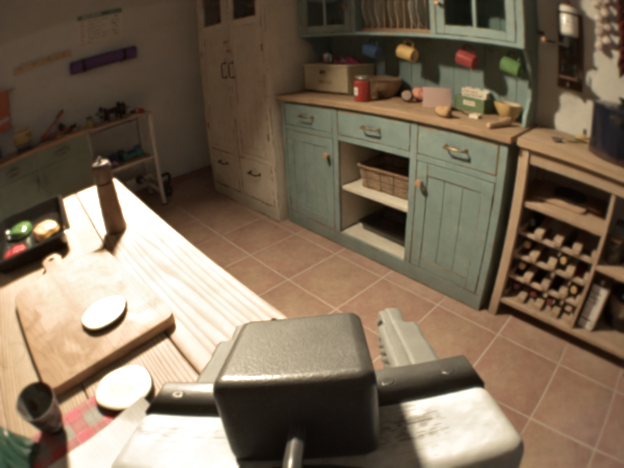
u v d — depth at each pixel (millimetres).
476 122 1514
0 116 1968
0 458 252
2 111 1974
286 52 2221
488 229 1569
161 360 456
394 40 2004
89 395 387
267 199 2698
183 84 3176
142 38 2707
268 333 90
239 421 67
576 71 1296
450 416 76
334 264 2202
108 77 2638
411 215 1880
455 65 1794
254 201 2845
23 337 466
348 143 2147
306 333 87
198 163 3597
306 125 2207
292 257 2286
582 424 1042
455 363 102
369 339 1658
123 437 336
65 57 2263
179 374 435
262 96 2314
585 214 1303
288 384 66
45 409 333
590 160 1101
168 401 97
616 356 1294
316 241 2438
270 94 2263
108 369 432
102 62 2453
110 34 2478
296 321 96
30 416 304
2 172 1915
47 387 331
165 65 2974
